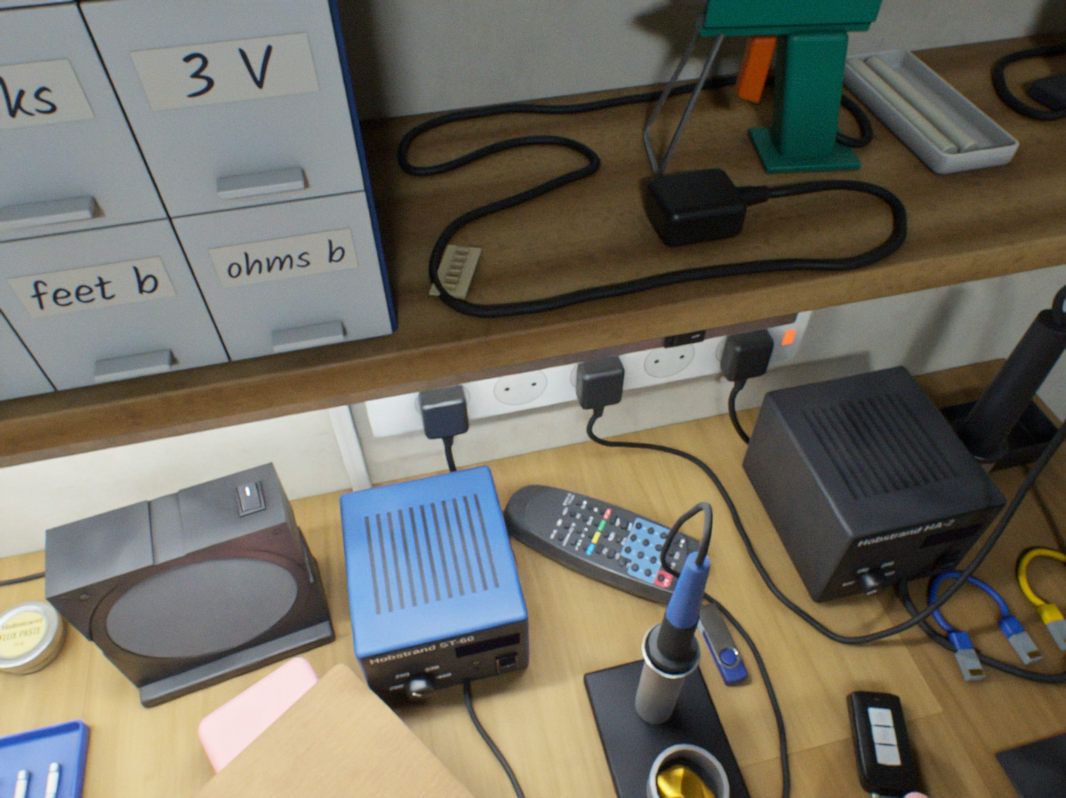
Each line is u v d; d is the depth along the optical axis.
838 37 0.365
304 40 0.232
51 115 0.231
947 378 0.773
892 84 0.449
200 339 0.305
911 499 0.556
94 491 0.618
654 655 0.471
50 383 0.304
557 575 0.634
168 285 0.283
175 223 0.266
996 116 0.445
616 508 0.648
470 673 0.559
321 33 0.232
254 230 0.276
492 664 0.557
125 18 0.217
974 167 0.406
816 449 0.586
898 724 0.543
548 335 0.337
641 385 0.628
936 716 0.560
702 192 0.361
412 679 0.535
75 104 0.230
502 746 0.547
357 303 0.311
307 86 0.243
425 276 0.355
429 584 0.531
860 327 0.701
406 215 0.385
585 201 0.393
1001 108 0.450
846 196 0.395
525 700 0.568
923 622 0.597
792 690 0.572
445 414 0.563
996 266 0.377
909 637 0.599
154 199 0.258
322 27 0.231
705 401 0.727
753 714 0.561
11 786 0.530
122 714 0.563
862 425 0.601
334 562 0.642
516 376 0.583
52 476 0.595
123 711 0.564
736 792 0.517
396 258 0.364
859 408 0.612
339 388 0.330
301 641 0.585
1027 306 0.740
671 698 0.510
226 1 0.220
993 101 0.456
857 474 0.570
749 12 0.353
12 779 0.533
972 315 0.729
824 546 0.574
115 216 0.259
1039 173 0.408
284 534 0.499
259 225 0.275
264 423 0.608
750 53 0.374
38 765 0.538
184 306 0.292
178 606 0.513
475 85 0.446
